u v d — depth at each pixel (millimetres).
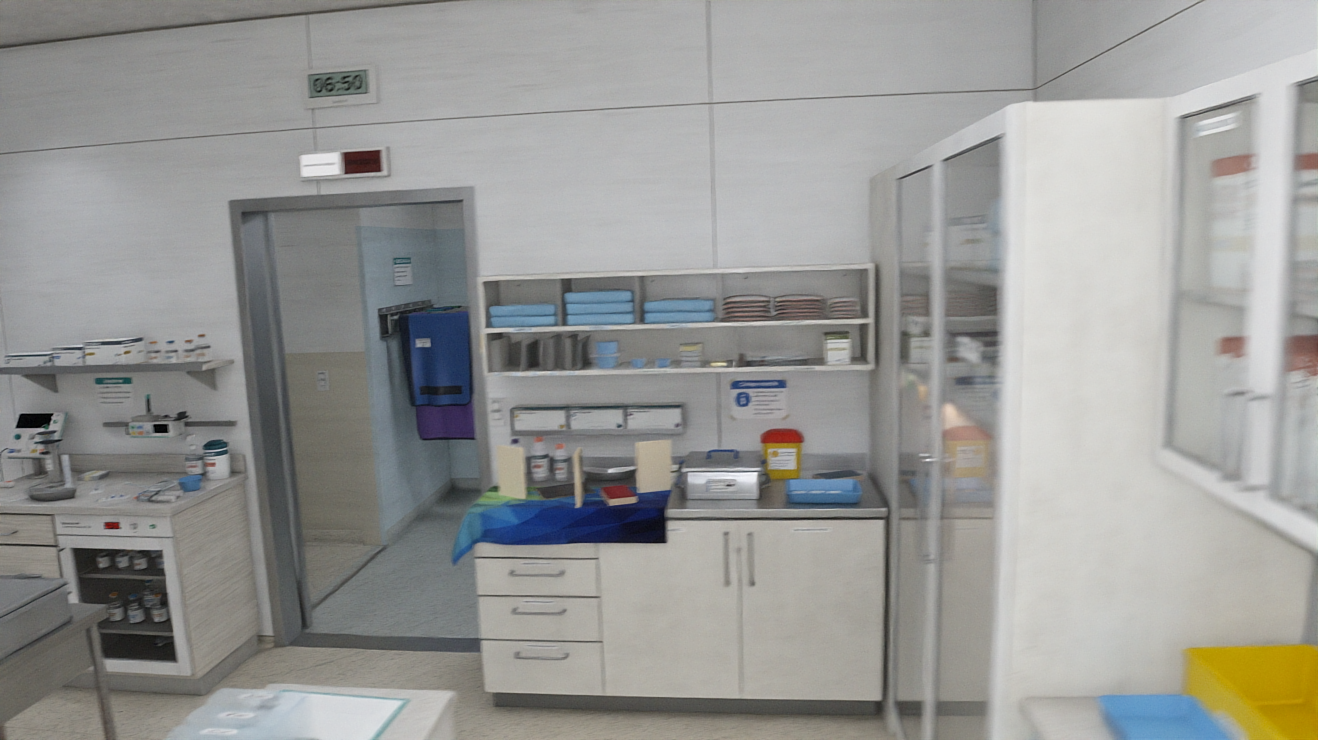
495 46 3582
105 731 2540
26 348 4036
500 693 3491
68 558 3533
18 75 3843
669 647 3289
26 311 4008
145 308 3932
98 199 3883
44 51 3812
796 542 3174
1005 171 1665
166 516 3447
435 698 1872
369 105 3677
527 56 3573
